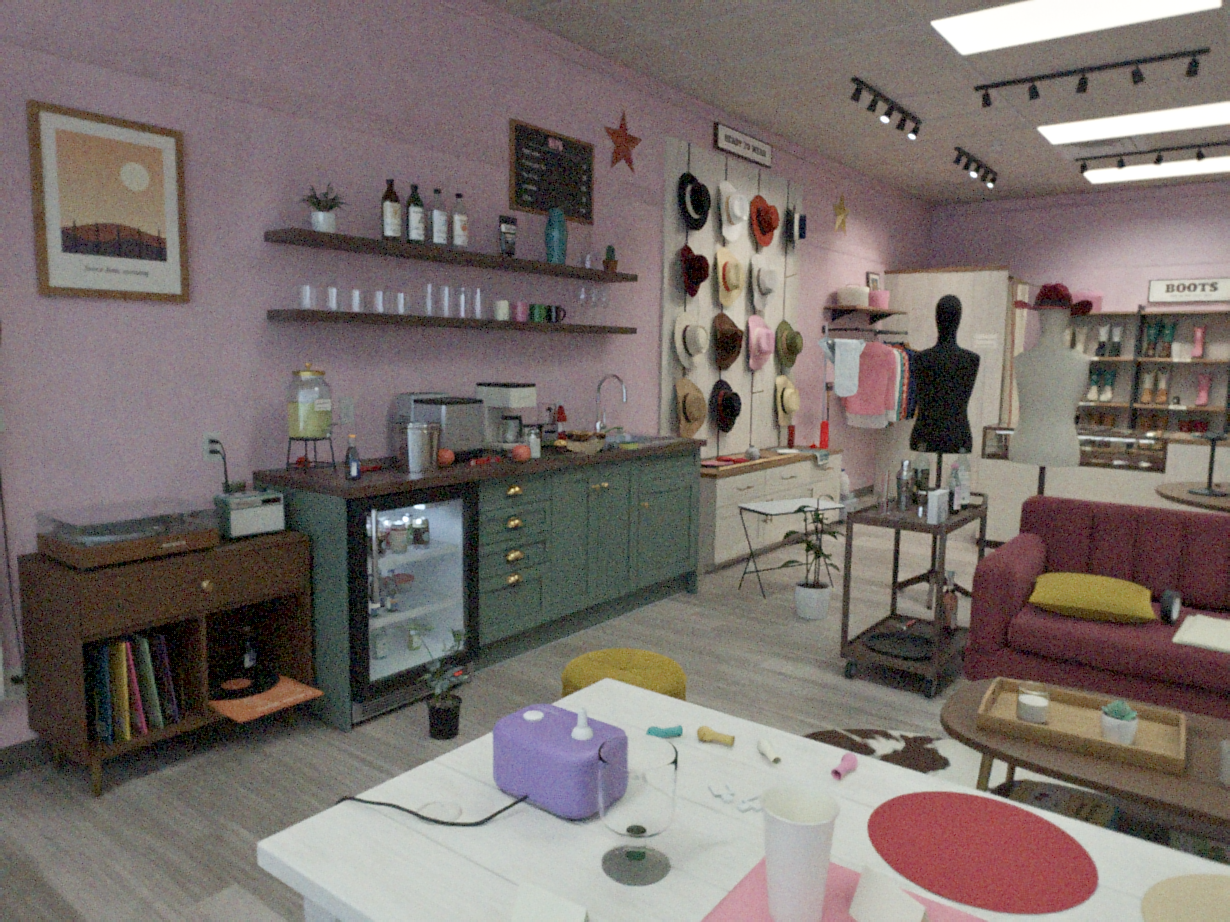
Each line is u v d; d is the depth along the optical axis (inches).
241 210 128.36
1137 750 81.99
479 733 124.32
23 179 106.01
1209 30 171.08
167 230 119.41
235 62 125.60
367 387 148.83
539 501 152.75
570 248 187.99
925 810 48.41
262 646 132.00
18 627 109.60
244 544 116.47
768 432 267.83
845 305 289.46
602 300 198.34
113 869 90.77
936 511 139.18
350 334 145.22
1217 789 77.93
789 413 274.68
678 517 189.91
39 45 105.98
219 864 91.94
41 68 106.55
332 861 42.96
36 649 107.31
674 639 166.43
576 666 108.24
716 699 137.88
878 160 289.36
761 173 250.79
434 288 158.78
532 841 44.99
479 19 160.72
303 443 139.85
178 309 122.22
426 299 157.51
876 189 320.16
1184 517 133.11
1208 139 255.16
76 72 109.62
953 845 44.99
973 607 128.68
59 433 111.49
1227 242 312.95
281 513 123.02
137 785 108.14
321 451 142.64
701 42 182.11
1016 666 125.62
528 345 179.98
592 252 194.06
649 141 207.50
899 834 45.94
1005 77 201.71
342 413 145.03
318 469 135.97
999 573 126.22
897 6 161.76
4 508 107.30
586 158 188.45
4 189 104.53
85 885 88.02
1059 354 168.84
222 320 127.44
